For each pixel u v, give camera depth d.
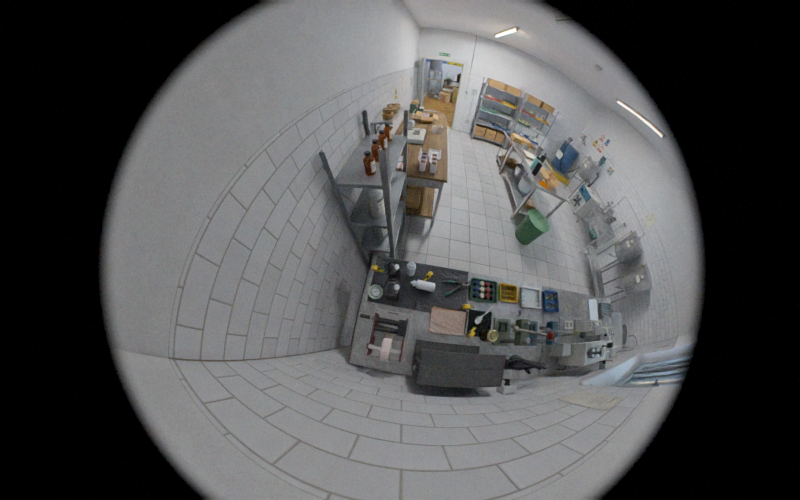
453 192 2.640
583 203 2.254
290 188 0.560
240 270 0.395
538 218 1.850
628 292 1.110
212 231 0.264
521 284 1.120
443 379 0.618
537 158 1.592
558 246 2.304
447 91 4.722
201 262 0.239
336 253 1.153
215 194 0.241
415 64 1.795
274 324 0.587
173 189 0.104
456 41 1.217
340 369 0.775
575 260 2.206
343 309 1.454
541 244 2.304
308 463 0.124
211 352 0.253
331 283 1.147
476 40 1.043
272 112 0.298
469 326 1.019
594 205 1.936
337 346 1.383
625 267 1.374
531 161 1.900
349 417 0.334
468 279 1.138
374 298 1.064
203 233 0.234
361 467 0.154
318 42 0.206
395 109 1.145
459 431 0.315
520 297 1.083
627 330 1.082
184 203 0.150
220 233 0.294
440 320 1.024
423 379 0.620
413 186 2.165
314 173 0.687
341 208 1.040
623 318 1.262
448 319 1.025
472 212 2.486
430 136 1.882
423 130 1.835
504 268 2.137
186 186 0.140
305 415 0.273
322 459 0.147
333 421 0.291
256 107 0.228
